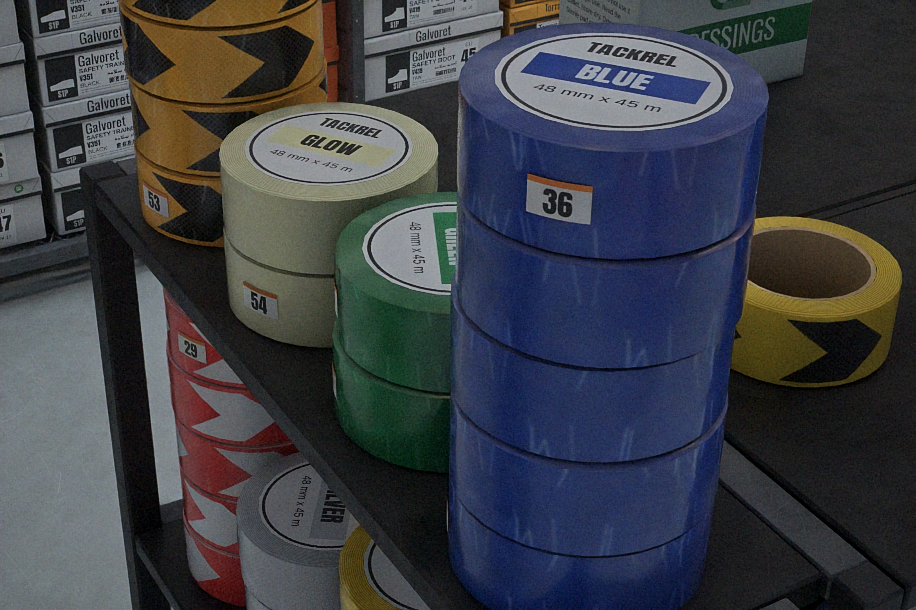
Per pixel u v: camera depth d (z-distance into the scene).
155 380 2.631
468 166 0.636
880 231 1.034
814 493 0.806
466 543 0.726
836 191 1.079
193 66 0.939
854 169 1.107
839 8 1.359
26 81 2.749
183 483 1.149
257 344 0.911
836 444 0.840
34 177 2.742
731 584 0.748
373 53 2.979
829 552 0.771
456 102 1.187
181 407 1.100
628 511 0.677
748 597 0.740
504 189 0.618
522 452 0.672
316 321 0.898
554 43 0.670
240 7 0.922
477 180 0.631
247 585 1.037
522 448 0.671
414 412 0.796
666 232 0.611
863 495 0.805
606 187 0.598
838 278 0.937
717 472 0.715
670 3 1.137
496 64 0.651
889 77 1.239
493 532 0.705
